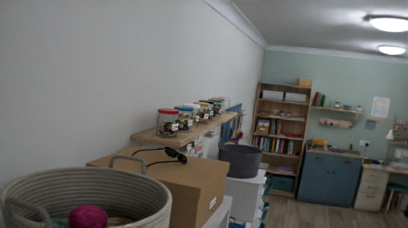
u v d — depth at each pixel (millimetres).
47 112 765
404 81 4326
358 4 1730
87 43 875
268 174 5026
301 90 4727
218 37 2212
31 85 699
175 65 1541
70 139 870
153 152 1068
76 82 859
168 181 804
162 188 678
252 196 2269
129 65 1125
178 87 1626
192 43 1722
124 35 1057
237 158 2284
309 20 2446
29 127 712
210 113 1707
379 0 1569
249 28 3131
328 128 4729
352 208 4361
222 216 972
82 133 921
